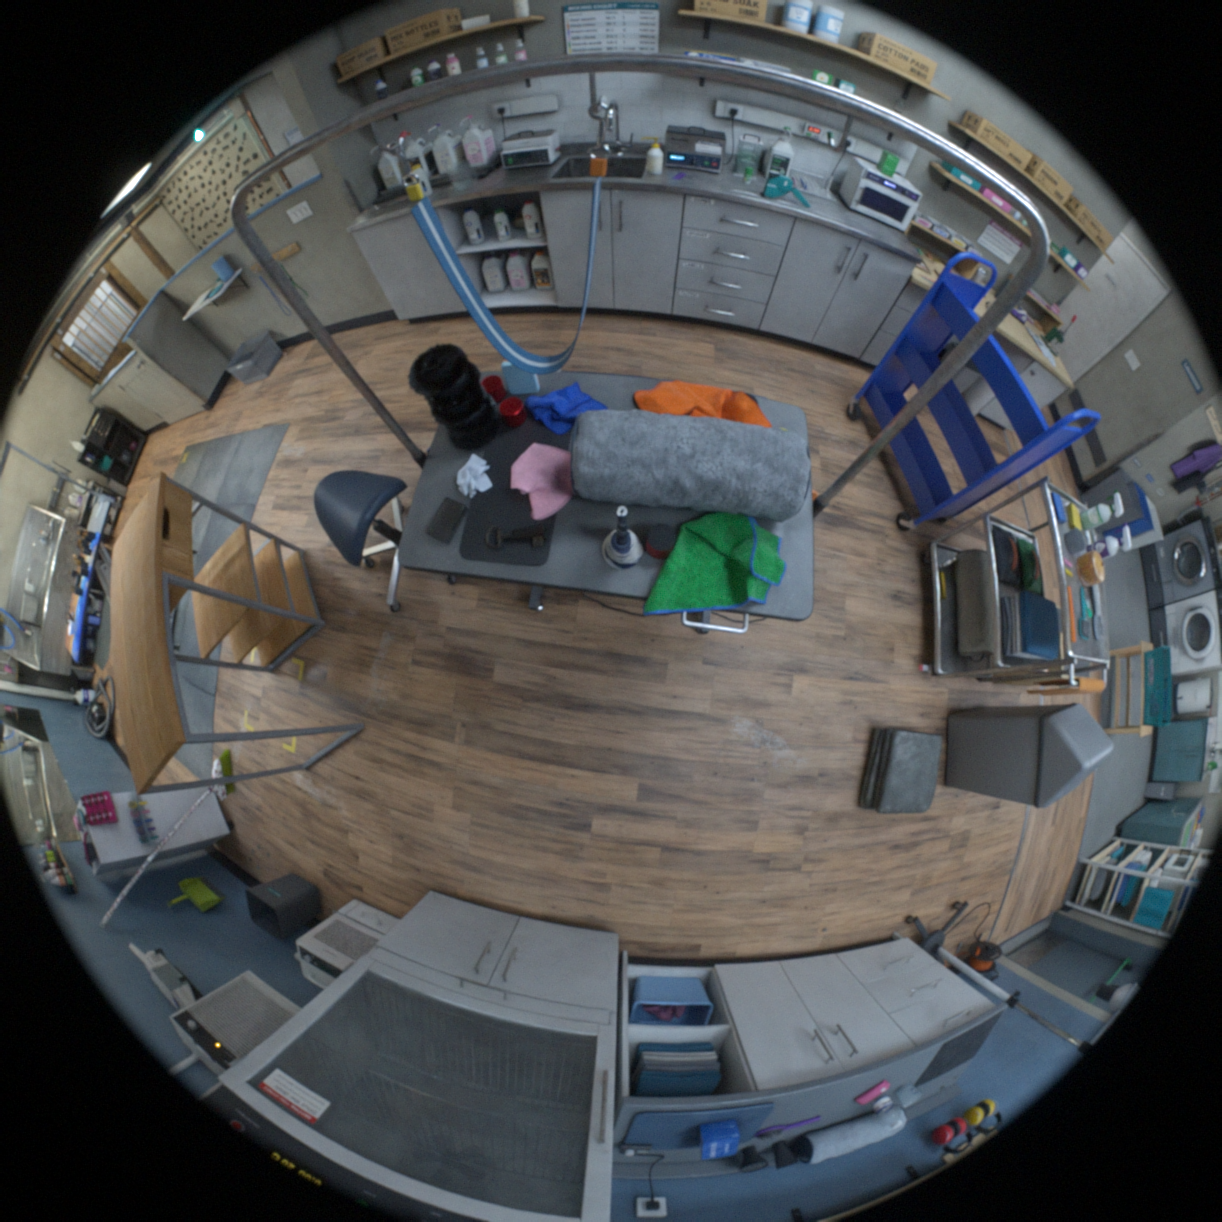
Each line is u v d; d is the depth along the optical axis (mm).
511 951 1028
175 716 583
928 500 1433
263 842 1377
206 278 1072
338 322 1949
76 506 1260
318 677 1564
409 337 1973
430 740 1511
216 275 1100
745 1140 377
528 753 1501
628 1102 473
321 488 1109
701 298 1675
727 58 473
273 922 1044
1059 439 728
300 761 1481
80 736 1010
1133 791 1177
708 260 1427
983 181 105
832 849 1387
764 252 1304
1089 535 777
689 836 1425
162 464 1954
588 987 899
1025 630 936
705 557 845
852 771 1455
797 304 1556
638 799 1461
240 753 1477
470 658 1578
